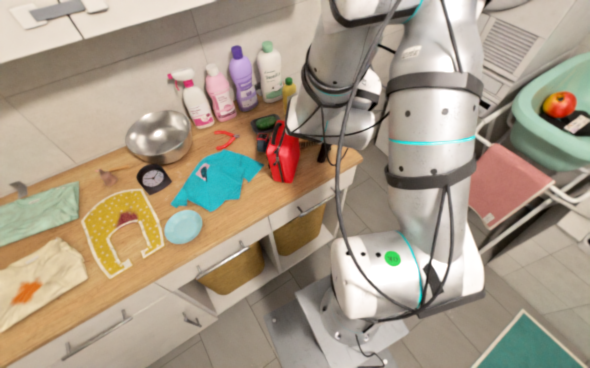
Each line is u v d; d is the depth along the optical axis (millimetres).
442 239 359
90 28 537
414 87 305
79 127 952
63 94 859
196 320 1242
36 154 936
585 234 1173
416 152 331
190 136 989
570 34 1150
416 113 317
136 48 883
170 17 876
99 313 761
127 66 904
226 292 1465
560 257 1274
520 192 1111
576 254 1207
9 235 858
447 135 312
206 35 976
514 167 1086
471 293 379
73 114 914
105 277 796
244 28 1036
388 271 367
